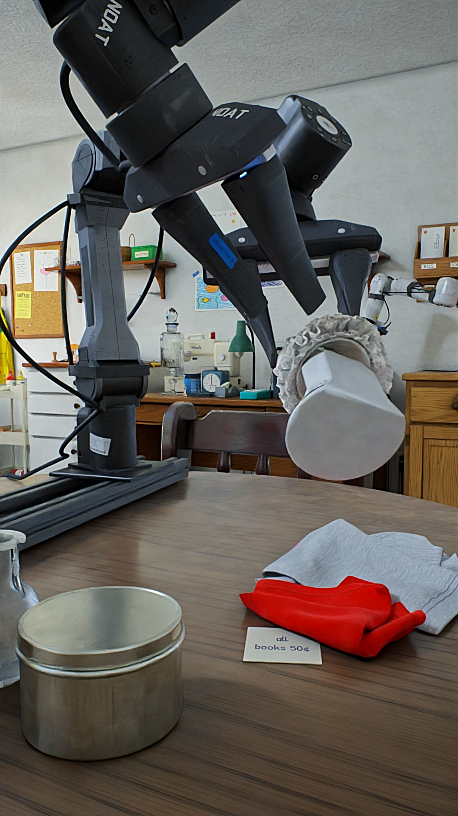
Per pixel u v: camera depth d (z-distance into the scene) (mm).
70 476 849
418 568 542
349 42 2759
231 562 611
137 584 554
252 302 487
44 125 3746
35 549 654
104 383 848
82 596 379
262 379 3512
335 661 415
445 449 2721
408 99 3053
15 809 282
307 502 852
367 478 1239
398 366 3179
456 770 307
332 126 574
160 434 3442
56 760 316
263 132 349
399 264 3135
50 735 316
